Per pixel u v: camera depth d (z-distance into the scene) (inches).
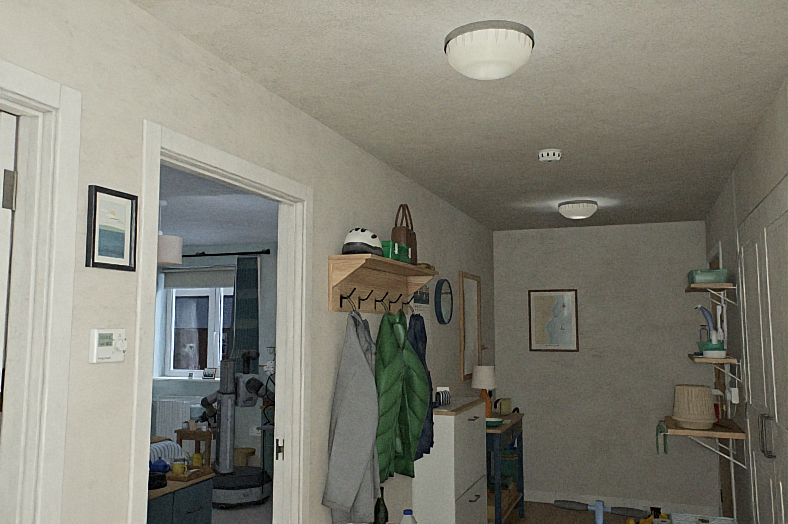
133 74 71.27
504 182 159.61
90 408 64.24
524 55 78.32
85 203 64.50
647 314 220.87
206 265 283.56
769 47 83.33
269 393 224.90
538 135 120.48
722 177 155.11
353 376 110.84
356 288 122.47
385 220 139.73
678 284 218.49
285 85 95.46
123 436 68.11
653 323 220.00
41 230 60.59
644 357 220.00
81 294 63.65
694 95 100.16
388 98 100.83
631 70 90.24
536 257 235.08
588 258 228.96
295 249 105.16
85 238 64.34
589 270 228.48
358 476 107.90
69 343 61.48
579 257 230.02
